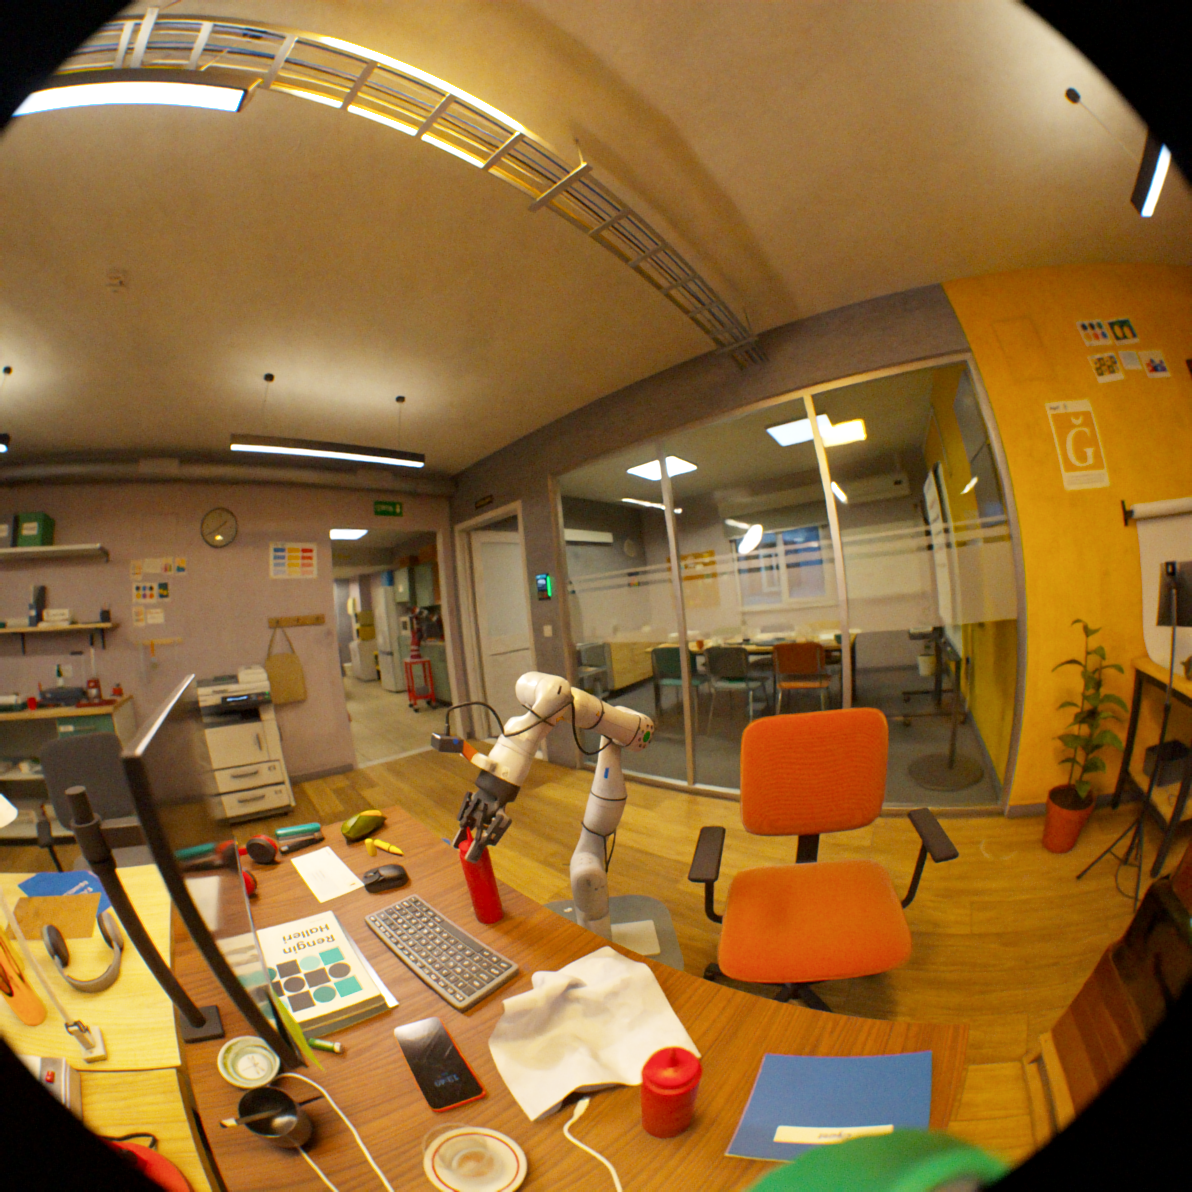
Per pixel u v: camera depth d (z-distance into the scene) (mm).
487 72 496
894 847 1291
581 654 5293
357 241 1053
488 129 707
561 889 1557
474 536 4090
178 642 2136
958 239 856
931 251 1000
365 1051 252
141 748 153
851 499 4335
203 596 2336
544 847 1939
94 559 1633
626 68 509
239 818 1826
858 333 1561
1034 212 461
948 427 2155
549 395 2633
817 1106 129
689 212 1110
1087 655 815
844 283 1401
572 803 2451
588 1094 222
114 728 1351
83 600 1544
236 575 2556
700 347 2118
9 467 870
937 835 605
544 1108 193
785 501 5026
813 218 1037
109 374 1032
